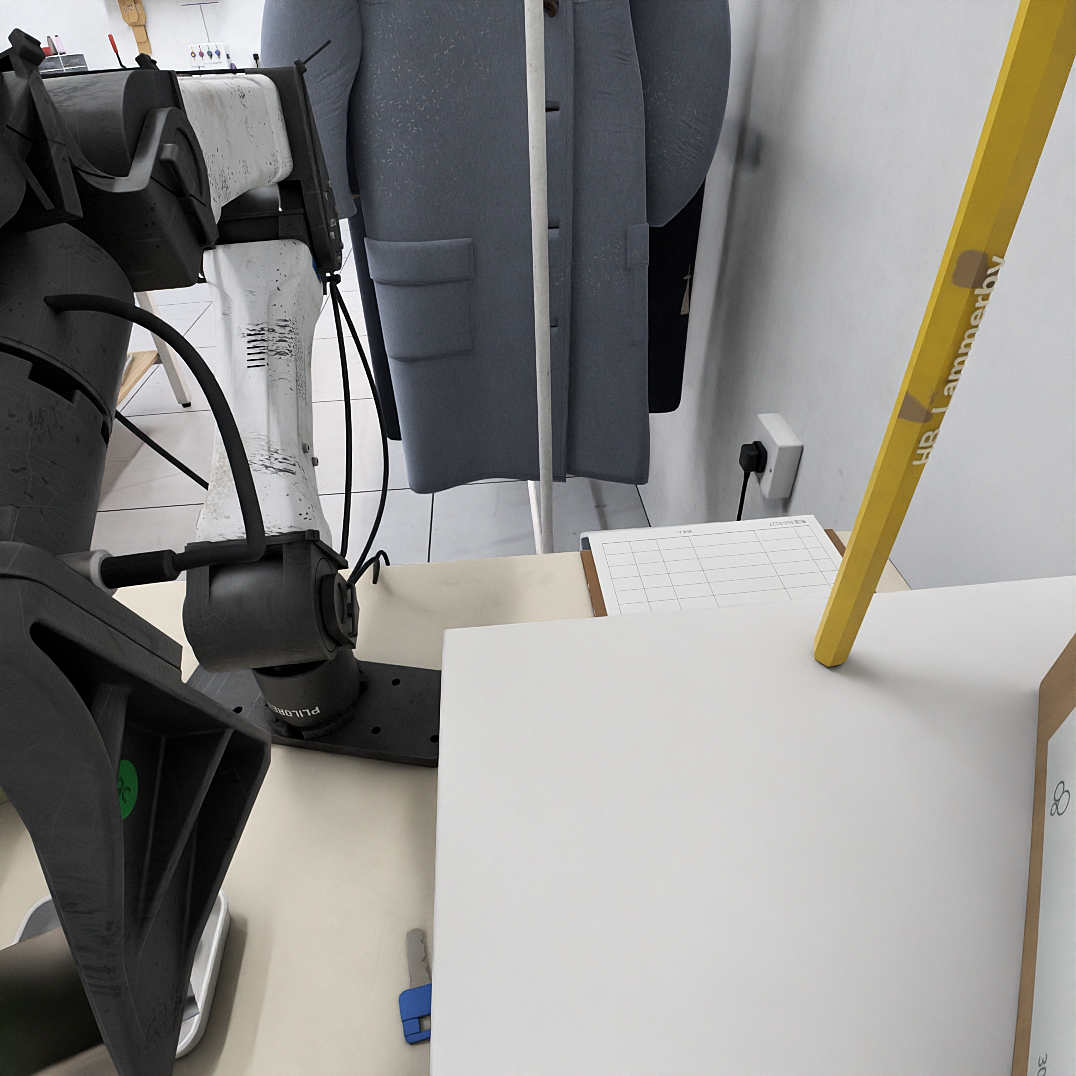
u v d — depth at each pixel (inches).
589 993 3.68
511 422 40.99
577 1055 3.45
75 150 6.77
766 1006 3.59
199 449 86.37
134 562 5.60
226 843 6.36
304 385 16.29
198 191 8.18
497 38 28.43
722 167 41.55
